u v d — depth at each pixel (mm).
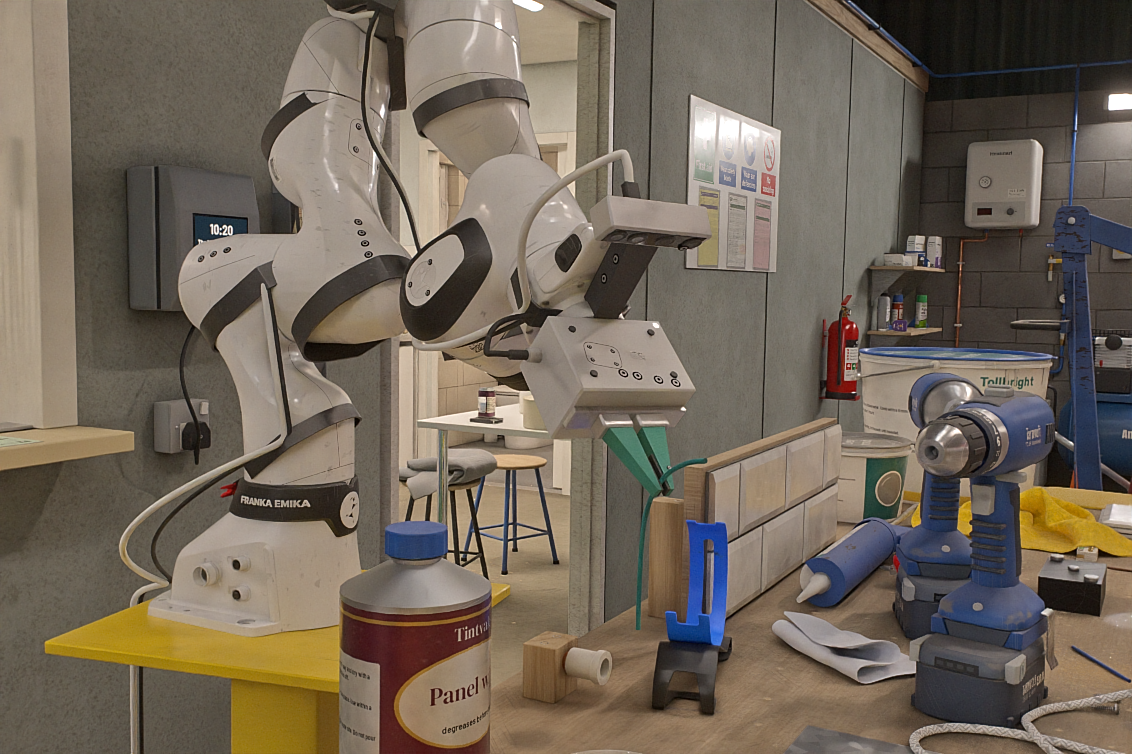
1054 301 7030
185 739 2036
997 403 870
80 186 1781
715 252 4186
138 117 1872
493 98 1020
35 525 1744
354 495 1142
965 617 902
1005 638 888
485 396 4120
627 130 3495
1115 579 1326
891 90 6511
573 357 809
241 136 2075
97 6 1793
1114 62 6741
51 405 1743
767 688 945
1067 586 1186
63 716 1808
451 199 8355
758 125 4527
